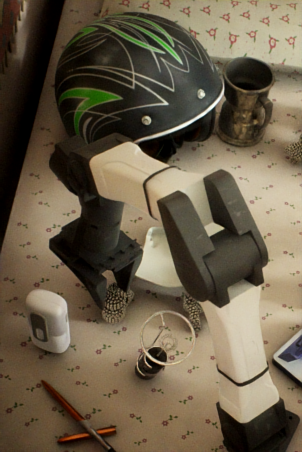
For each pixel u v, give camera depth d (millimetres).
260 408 1115
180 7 1624
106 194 1091
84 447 1222
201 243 954
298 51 1655
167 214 943
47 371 1277
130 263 1282
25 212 1433
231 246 976
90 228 1200
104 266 1229
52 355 1291
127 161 1054
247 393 1089
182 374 1313
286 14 1662
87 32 1355
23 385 1259
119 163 1058
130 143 1099
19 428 1219
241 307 1014
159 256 1418
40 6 1779
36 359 1284
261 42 1640
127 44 1314
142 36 1322
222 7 1647
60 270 1378
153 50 1314
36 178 1477
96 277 1237
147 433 1249
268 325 1390
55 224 1428
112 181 1068
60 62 1375
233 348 1041
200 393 1298
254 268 997
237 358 1051
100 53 1317
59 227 1426
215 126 1604
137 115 1320
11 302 1330
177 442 1250
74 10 1730
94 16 1724
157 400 1283
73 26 1699
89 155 1086
